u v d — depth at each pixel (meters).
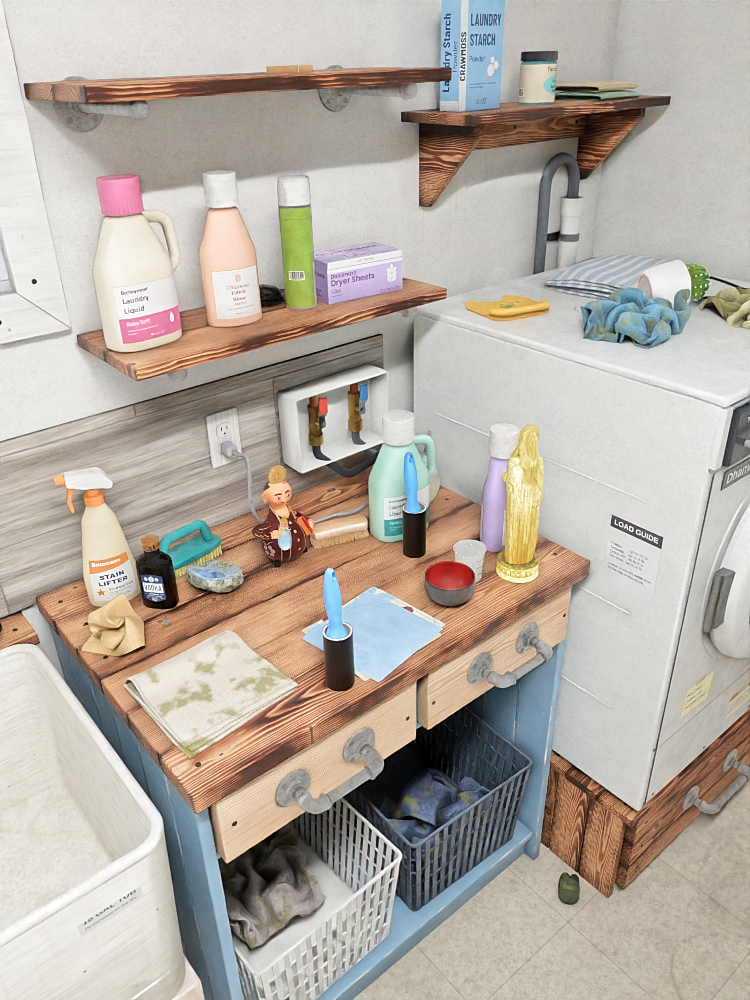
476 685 1.461
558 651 1.658
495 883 1.935
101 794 1.281
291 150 1.501
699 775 1.923
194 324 1.399
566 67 1.876
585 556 1.594
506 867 1.967
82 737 1.262
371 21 1.508
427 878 1.724
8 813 1.484
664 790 1.796
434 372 1.764
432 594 1.399
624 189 2.062
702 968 1.745
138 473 1.533
